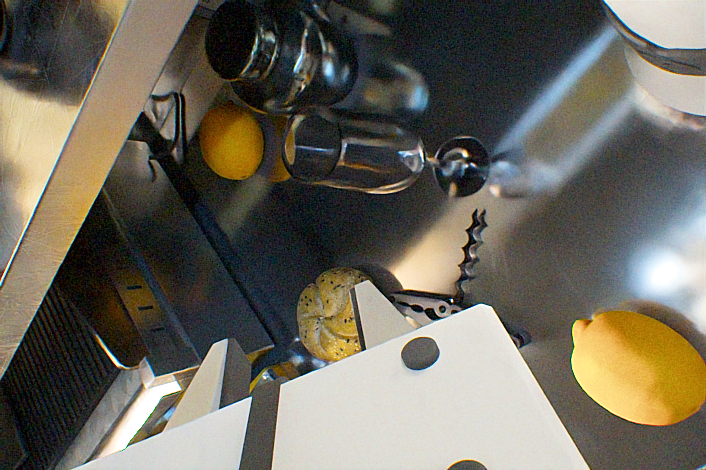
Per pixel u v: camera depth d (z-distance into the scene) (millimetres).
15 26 400
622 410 394
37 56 381
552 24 479
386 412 82
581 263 468
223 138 638
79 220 419
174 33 345
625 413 395
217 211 746
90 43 339
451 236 540
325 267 636
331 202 629
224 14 506
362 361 94
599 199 459
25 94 392
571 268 473
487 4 514
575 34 468
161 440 97
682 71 330
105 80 342
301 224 657
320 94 543
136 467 94
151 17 328
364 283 155
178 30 345
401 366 89
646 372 378
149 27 332
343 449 80
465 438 73
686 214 422
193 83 771
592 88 461
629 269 446
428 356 86
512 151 502
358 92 604
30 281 438
